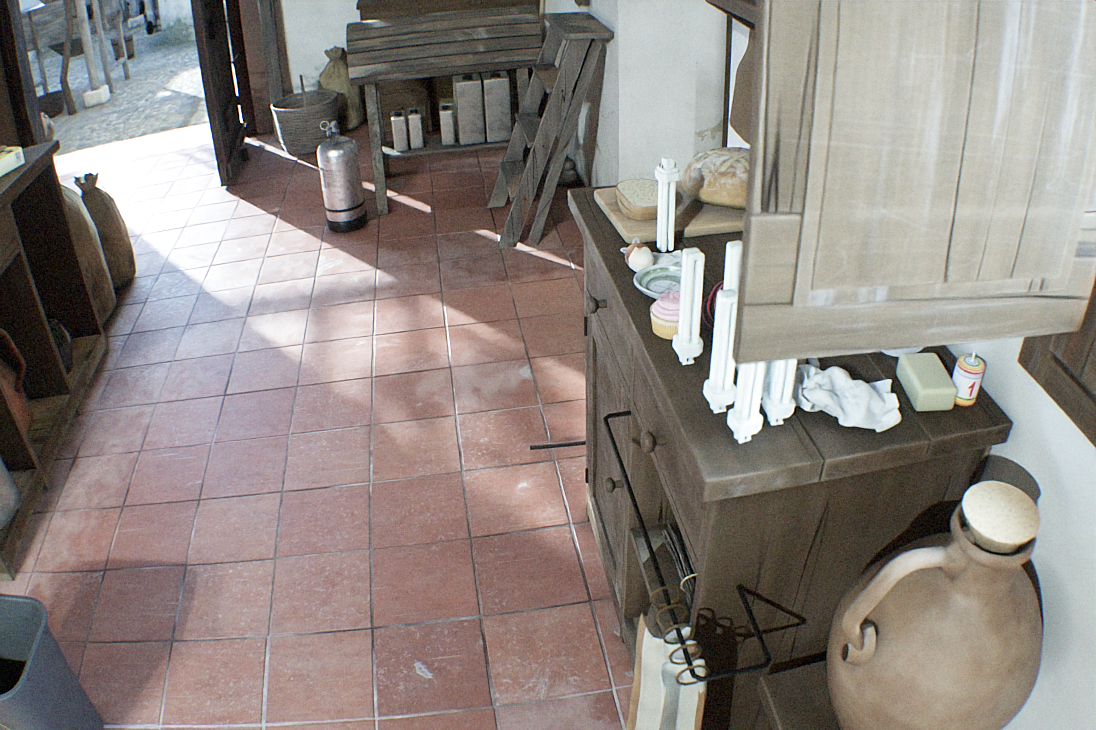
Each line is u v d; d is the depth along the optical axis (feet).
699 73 9.408
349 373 8.492
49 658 4.178
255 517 6.723
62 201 7.834
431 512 6.772
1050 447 2.823
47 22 19.854
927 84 1.824
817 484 3.142
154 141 16.338
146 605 5.844
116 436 7.668
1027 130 1.915
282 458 7.375
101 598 5.866
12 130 8.875
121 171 14.849
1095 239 2.153
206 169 14.284
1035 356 2.841
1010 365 3.065
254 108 15.453
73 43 21.323
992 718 2.439
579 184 12.534
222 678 5.308
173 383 8.440
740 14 3.372
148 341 9.203
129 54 26.346
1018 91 1.846
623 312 3.944
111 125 18.168
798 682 3.614
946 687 2.448
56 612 5.694
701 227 4.496
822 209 2.005
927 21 1.726
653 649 3.418
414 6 13.648
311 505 6.852
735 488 2.947
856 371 3.415
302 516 6.740
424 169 13.359
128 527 6.578
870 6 1.699
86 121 19.010
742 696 4.008
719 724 4.148
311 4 14.482
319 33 14.859
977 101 1.858
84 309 8.608
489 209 11.842
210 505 6.840
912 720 2.513
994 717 2.439
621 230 4.511
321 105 13.984
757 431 3.026
